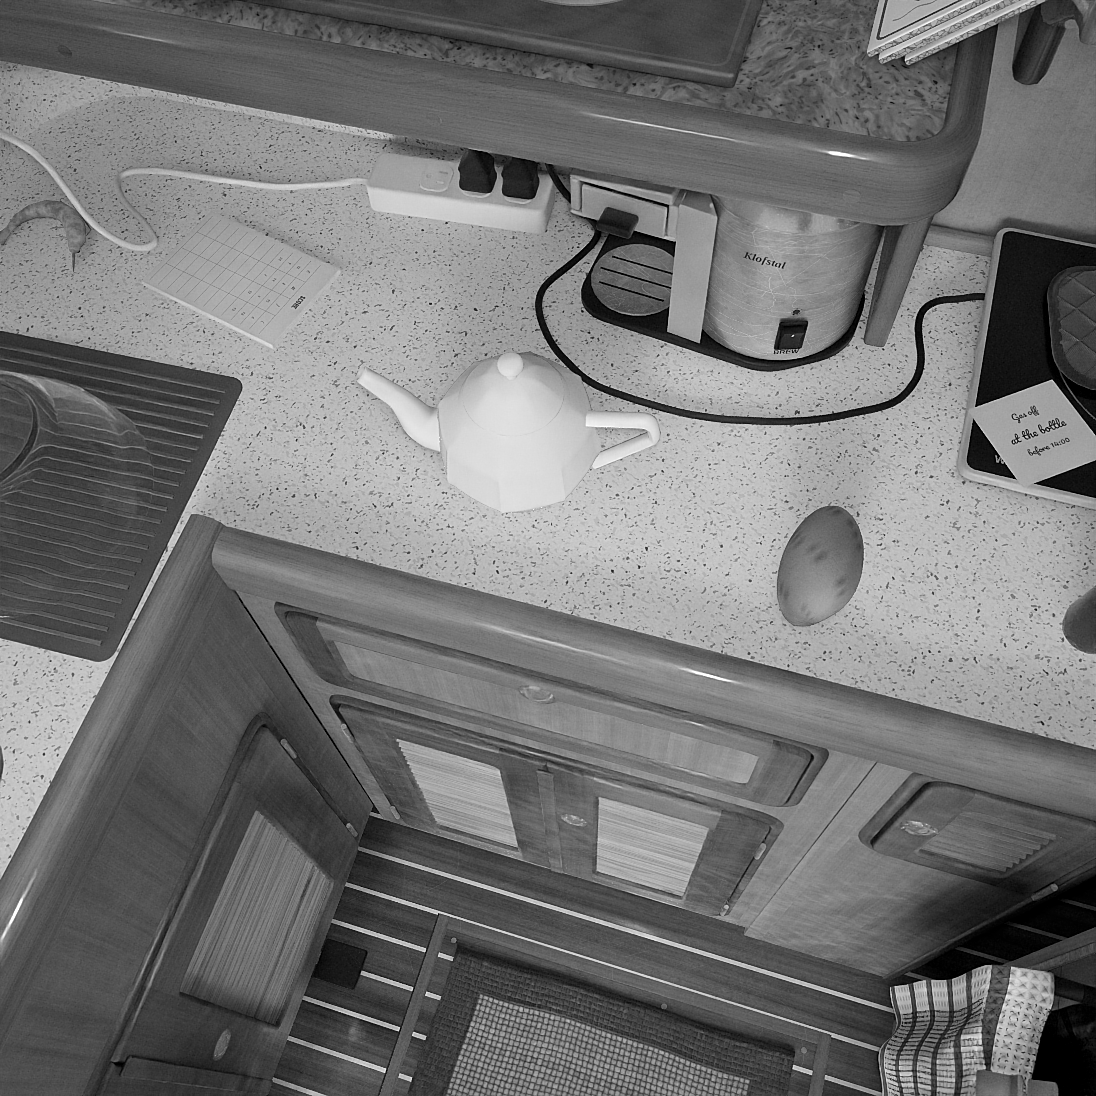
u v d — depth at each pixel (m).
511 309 0.960
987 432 0.831
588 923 1.580
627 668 0.776
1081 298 0.877
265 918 1.192
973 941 1.552
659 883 1.399
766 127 0.647
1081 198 0.905
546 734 0.988
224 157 1.063
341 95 0.708
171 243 1.011
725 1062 1.483
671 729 0.879
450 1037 1.508
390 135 1.059
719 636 0.804
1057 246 0.919
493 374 0.778
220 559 0.827
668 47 0.677
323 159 1.058
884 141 0.638
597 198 0.821
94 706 0.768
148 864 0.896
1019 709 0.770
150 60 0.731
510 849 1.473
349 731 1.175
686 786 1.035
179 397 0.923
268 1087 1.316
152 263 0.999
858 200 0.660
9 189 1.051
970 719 0.745
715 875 1.260
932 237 0.968
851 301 0.872
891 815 0.917
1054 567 0.823
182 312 0.970
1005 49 0.814
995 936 1.554
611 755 0.984
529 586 0.829
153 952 0.934
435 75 0.680
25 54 0.761
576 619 0.789
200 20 0.711
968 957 1.542
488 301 0.965
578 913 1.587
